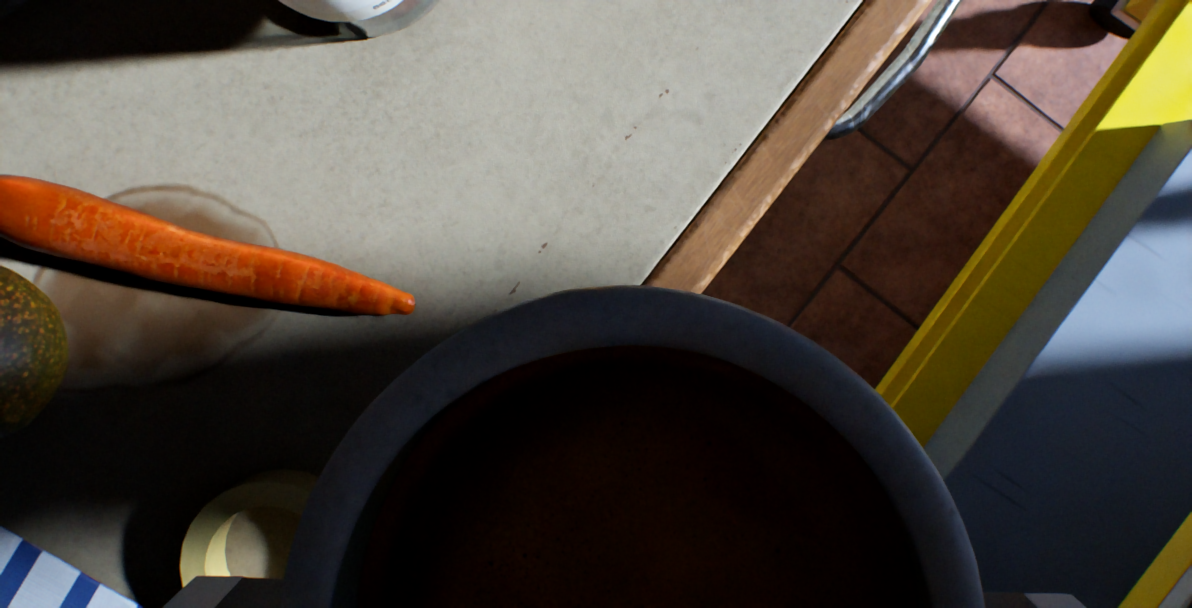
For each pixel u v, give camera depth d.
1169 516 1.009
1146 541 1.012
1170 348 0.995
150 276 0.409
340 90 0.420
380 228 0.424
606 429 0.102
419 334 0.427
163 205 0.425
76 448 0.435
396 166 0.422
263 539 0.436
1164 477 1.006
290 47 0.419
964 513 1.014
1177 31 1.068
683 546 0.100
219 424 0.433
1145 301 0.992
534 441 0.103
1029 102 1.294
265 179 0.424
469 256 0.424
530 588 0.101
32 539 0.439
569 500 0.102
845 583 0.098
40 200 0.399
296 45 0.419
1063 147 1.096
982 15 1.286
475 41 0.417
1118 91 1.089
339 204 0.424
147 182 0.425
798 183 1.309
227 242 0.411
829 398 0.087
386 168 0.422
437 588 0.101
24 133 0.425
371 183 0.422
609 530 0.101
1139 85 1.074
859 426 0.086
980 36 1.288
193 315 0.428
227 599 0.101
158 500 0.436
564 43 0.416
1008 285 1.095
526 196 0.421
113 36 0.420
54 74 0.422
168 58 0.420
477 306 0.426
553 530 0.101
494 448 0.103
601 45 0.415
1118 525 1.011
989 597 0.106
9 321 0.368
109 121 0.423
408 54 0.418
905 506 0.085
